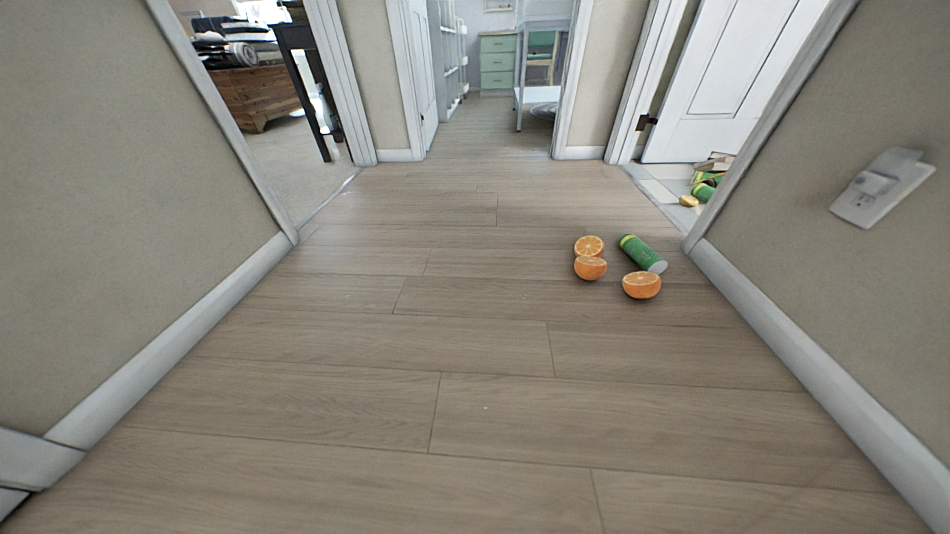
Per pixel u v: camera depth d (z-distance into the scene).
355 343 0.744
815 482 0.479
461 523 0.456
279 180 1.729
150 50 0.656
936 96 0.444
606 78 1.516
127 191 0.622
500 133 2.413
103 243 0.586
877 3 0.516
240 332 0.790
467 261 1.006
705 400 0.593
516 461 0.522
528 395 0.616
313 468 0.525
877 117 0.512
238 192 0.892
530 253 1.029
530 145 2.097
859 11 0.542
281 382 0.665
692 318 0.765
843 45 0.565
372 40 1.490
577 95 1.580
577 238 1.094
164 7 0.674
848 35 0.558
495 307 0.826
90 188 0.565
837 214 0.564
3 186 0.465
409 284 0.921
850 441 0.524
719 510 0.456
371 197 1.475
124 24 0.610
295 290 0.921
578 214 1.243
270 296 0.903
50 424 0.522
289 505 0.483
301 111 3.740
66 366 0.540
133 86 0.628
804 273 0.625
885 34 0.505
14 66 0.472
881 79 0.508
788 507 0.455
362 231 1.203
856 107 0.542
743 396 0.596
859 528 0.433
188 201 0.747
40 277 0.506
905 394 0.468
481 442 0.547
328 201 1.452
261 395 0.641
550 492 0.483
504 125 2.638
